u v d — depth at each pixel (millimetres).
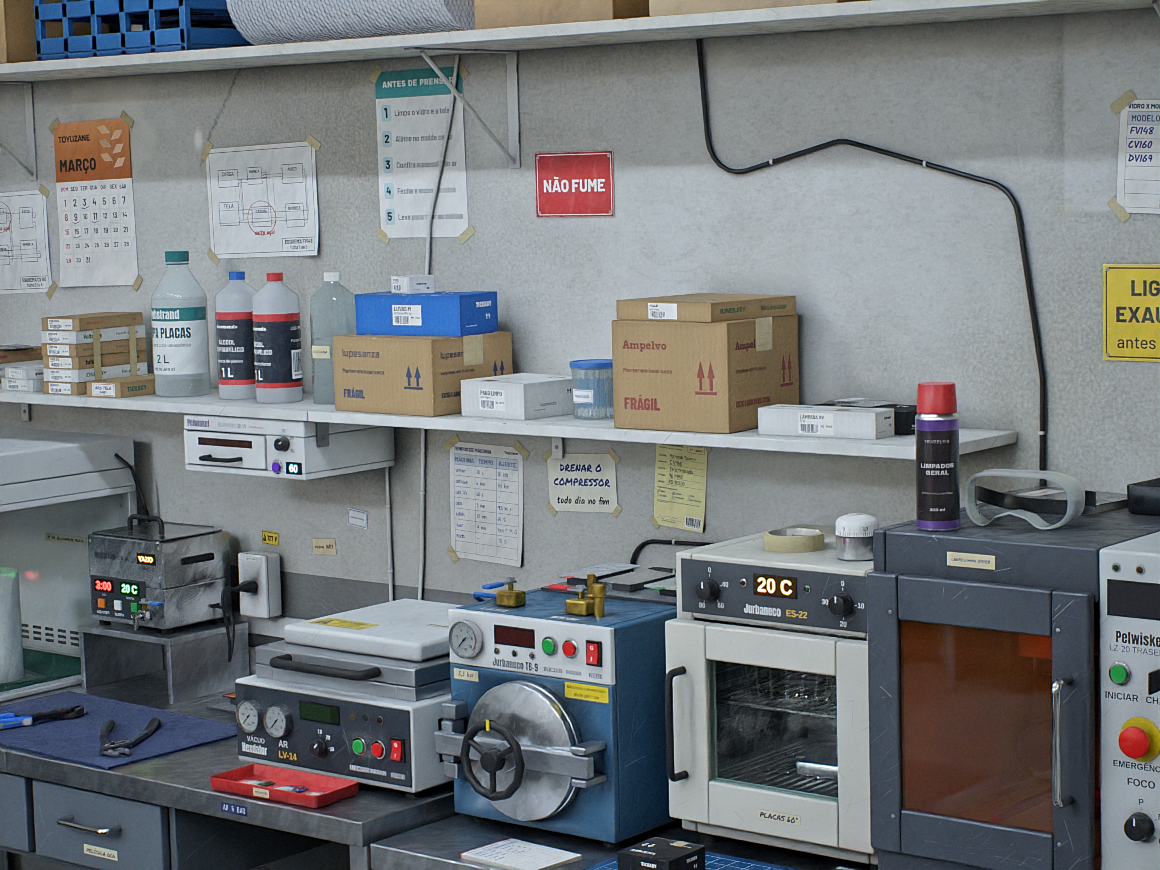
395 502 4475
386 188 4407
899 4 3361
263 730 4012
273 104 4568
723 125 3931
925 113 3696
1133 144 3486
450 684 3897
